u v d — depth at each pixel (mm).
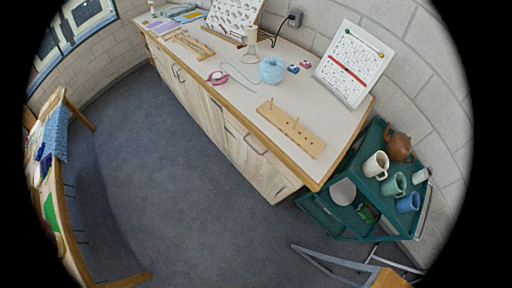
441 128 358
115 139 1453
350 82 552
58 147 601
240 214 1162
